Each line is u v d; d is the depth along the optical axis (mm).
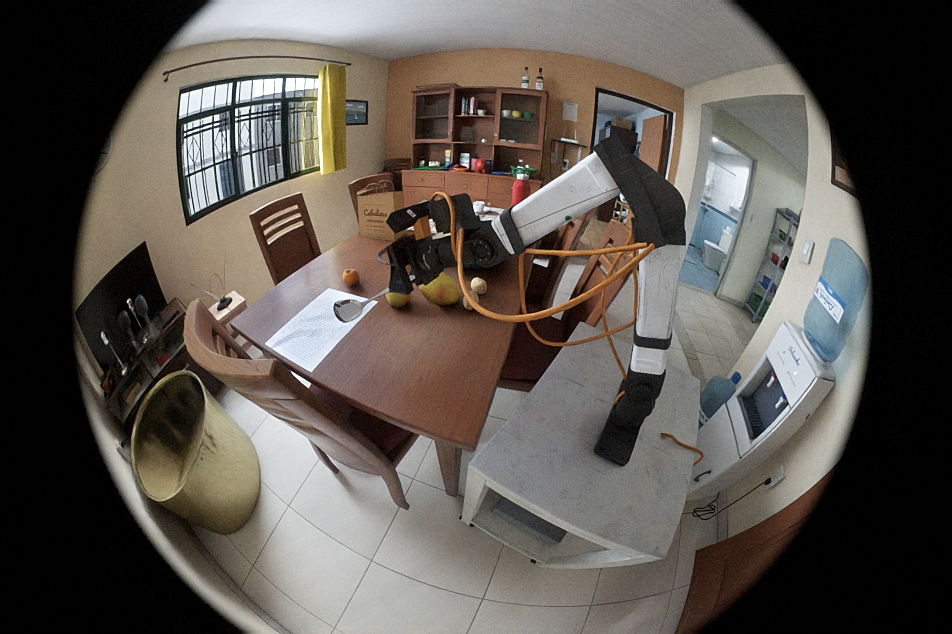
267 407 324
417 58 2073
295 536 575
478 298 774
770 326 682
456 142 2394
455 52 1957
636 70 1492
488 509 690
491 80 2094
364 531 699
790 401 286
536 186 2274
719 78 712
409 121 2599
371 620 329
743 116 995
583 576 530
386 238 1118
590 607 380
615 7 587
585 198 275
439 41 1664
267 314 647
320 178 2060
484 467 342
